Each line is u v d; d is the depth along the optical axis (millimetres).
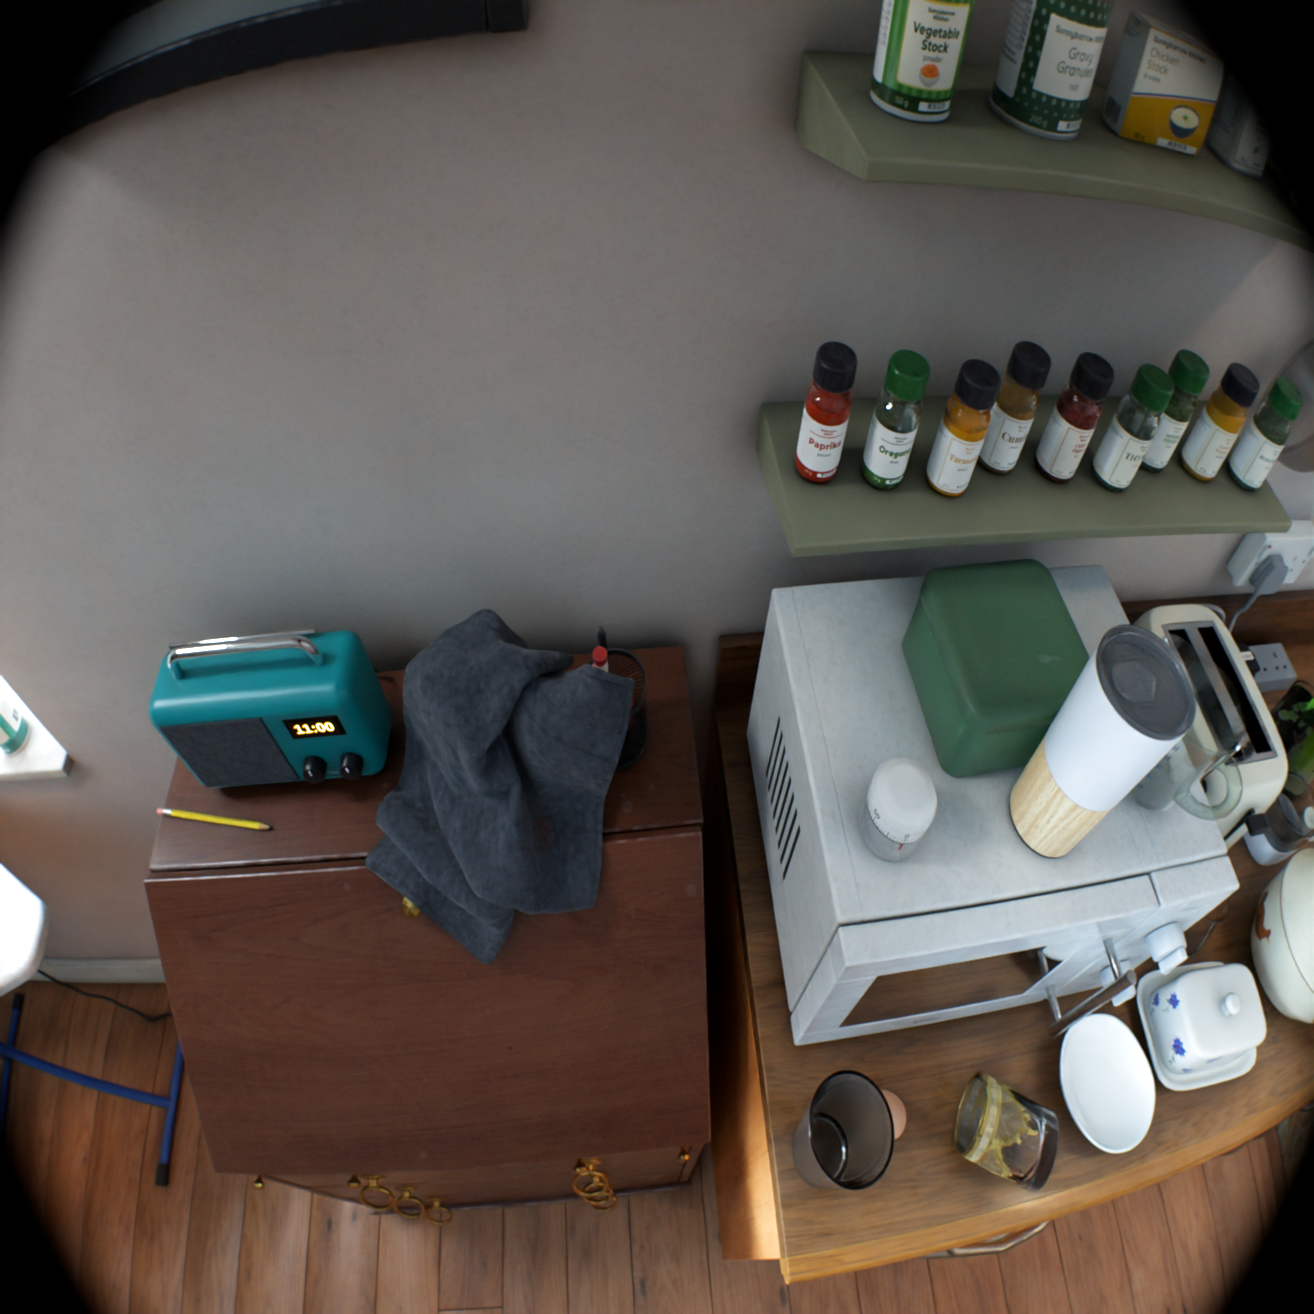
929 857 633
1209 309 662
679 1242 1458
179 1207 1438
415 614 874
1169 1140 739
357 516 757
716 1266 1434
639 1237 1462
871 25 482
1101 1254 1411
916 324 664
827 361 576
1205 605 970
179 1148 1502
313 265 563
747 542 847
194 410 638
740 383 694
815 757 683
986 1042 805
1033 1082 781
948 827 647
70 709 922
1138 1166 728
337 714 725
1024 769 639
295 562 791
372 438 691
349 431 682
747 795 966
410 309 604
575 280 604
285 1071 811
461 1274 1416
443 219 554
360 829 804
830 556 878
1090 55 391
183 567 773
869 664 739
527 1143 854
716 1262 1438
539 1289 1408
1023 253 617
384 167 519
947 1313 1376
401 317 608
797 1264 697
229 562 778
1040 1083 780
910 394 576
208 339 592
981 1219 712
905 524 628
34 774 981
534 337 637
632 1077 848
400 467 719
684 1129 868
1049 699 612
